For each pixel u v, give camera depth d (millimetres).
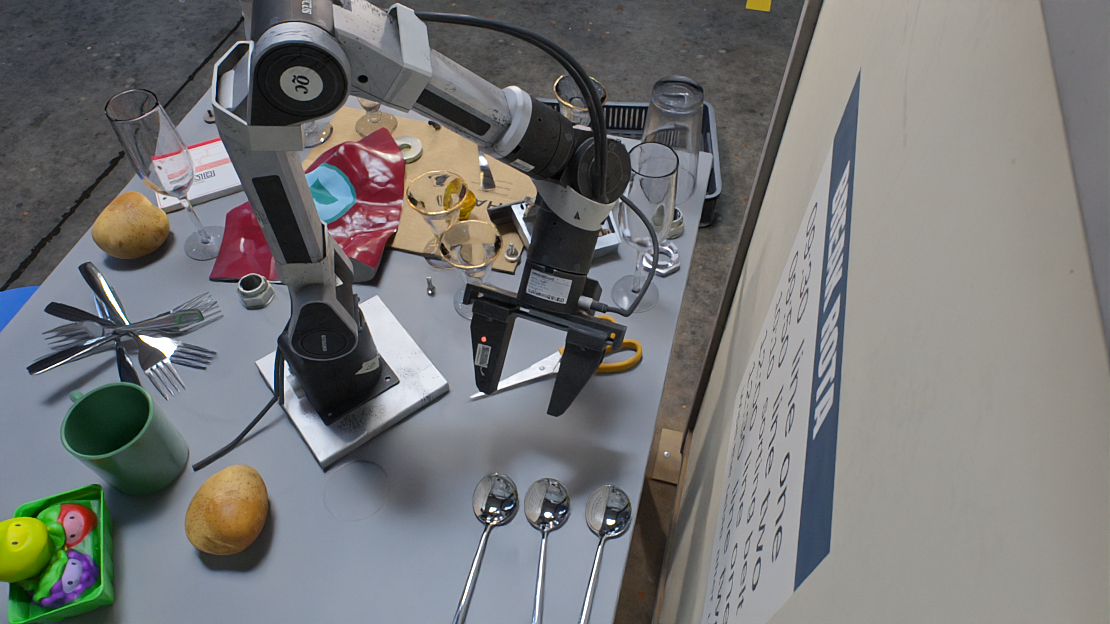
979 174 216
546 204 657
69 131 2174
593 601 711
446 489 774
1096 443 131
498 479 767
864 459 270
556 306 664
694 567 841
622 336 674
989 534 163
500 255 951
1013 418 164
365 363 788
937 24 298
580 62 2396
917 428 222
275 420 818
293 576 721
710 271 1899
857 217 371
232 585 715
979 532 168
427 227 977
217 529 688
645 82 2341
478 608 705
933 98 281
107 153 2123
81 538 700
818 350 394
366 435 794
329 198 985
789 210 666
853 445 288
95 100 2256
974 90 236
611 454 799
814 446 354
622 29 2503
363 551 735
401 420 820
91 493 723
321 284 676
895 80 352
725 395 920
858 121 424
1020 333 169
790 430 426
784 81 864
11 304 1239
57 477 776
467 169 1042
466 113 568
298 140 527
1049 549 139
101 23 2485
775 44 2465
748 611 435
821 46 692
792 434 417
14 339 875
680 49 2443
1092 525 127
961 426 190
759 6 2591
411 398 818
